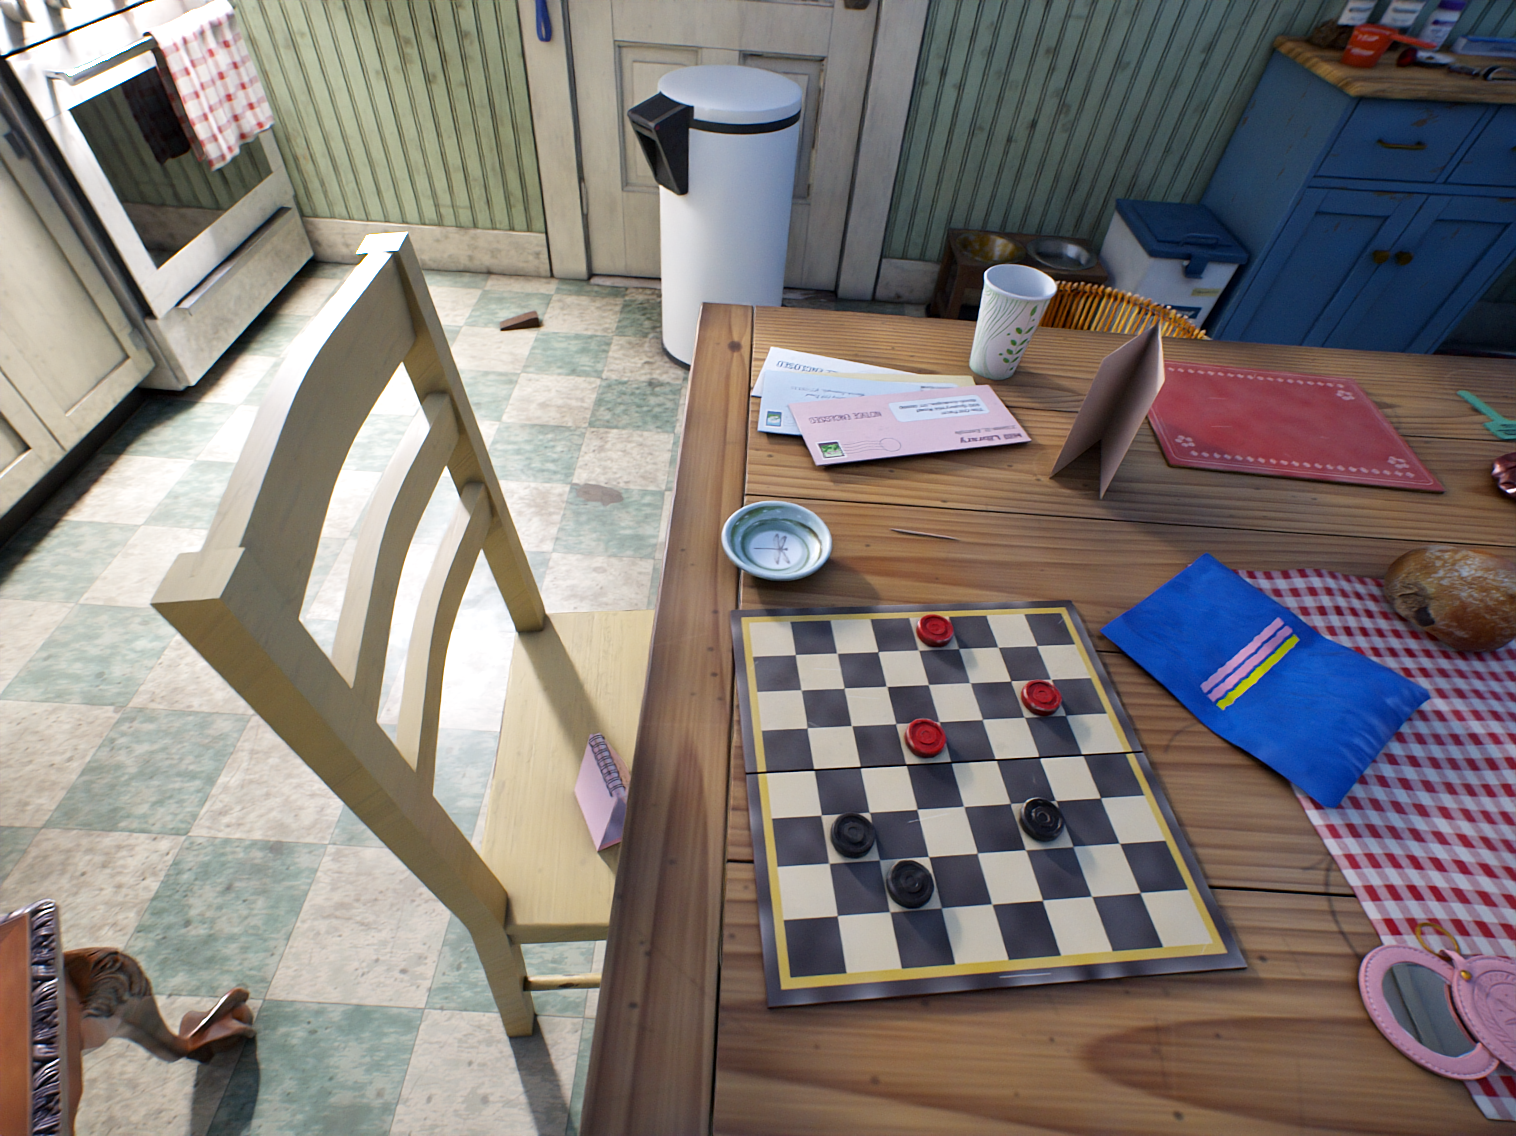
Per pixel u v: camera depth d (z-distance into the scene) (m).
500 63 2.083
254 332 2.220
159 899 1.166
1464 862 0.523
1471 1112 0.428
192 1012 1.016
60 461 1.741
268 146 2.173
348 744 0.474
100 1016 0.788
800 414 0.815
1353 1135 0.417
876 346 0.934
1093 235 2.367
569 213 2.368
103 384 1.735
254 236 2.132
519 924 0.741
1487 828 0.540
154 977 1.096
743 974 0.453
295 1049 1.046
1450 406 0.918
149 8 1.737
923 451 0.785
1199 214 2.138
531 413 2.033
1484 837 0.535
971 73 2.058
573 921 0.746
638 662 0.959
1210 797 0.549
